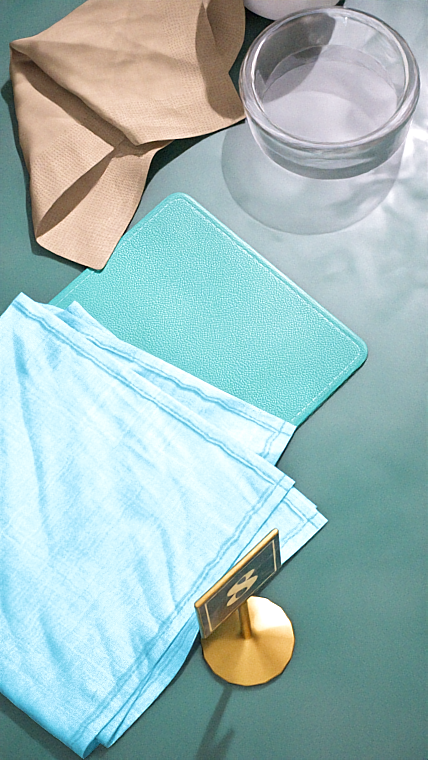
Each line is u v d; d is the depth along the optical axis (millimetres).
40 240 959
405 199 961
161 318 937
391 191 964
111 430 907
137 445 902
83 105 986
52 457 902
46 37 989
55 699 848
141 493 891
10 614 868
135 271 950
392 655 855
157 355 928
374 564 875
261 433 904
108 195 972
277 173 973
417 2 1016
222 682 855
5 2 1034
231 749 840
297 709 847
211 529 882
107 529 884
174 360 926
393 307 934
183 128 981
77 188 975
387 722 841
